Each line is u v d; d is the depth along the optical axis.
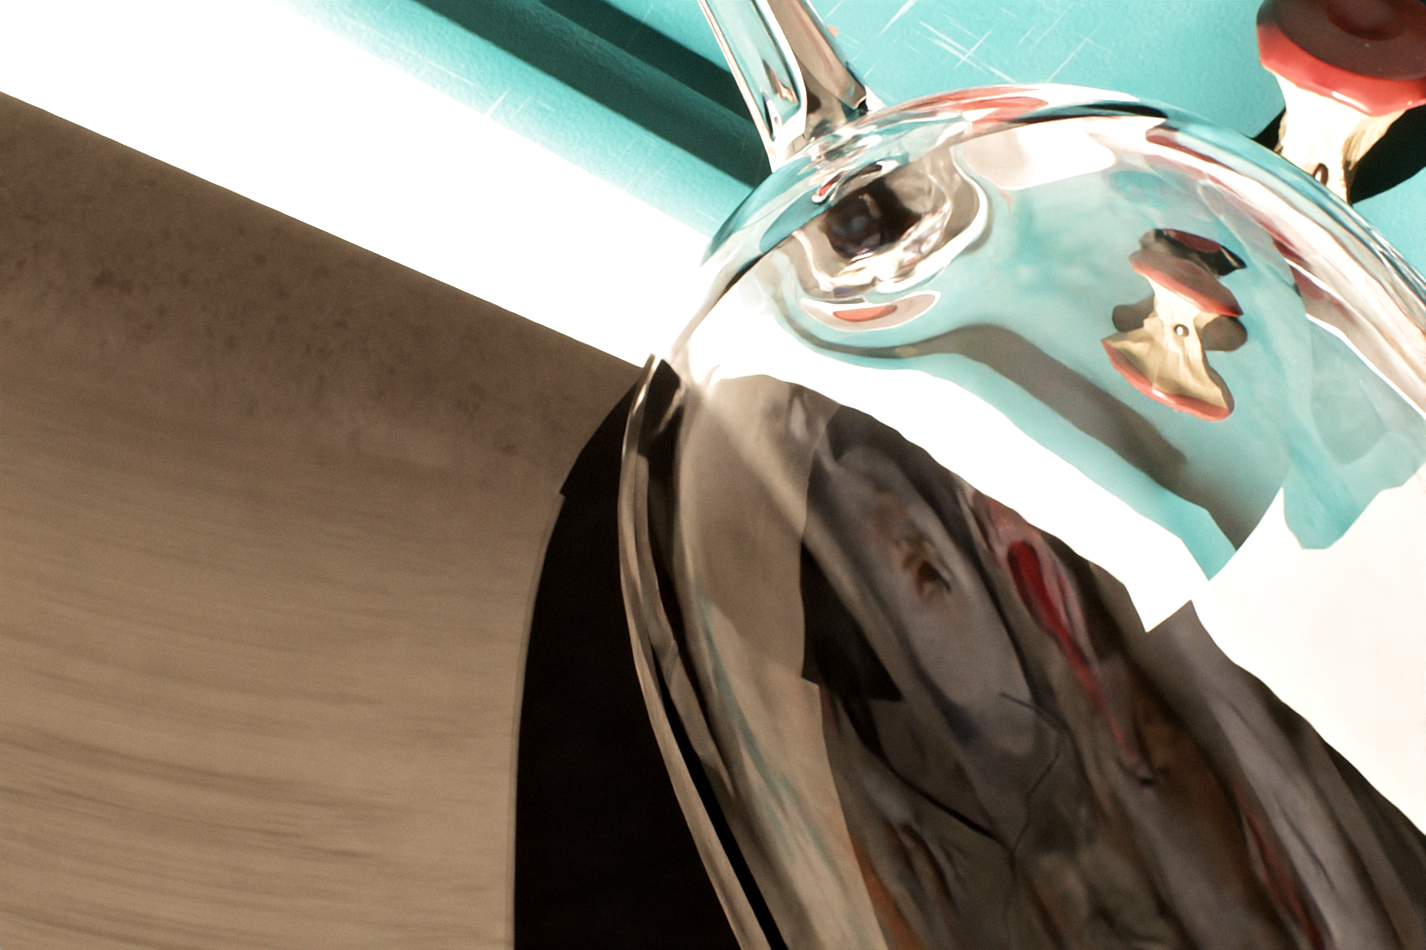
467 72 0.713
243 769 1.129
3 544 1.140
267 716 1.147
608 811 1.980
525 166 0.758
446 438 1.212
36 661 1.120
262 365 1.196
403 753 1.154
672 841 2.003
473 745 1.163
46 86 0.728
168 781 1.114
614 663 1.906
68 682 1.121
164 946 1.070
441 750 1.158
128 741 1.117
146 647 1.145
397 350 1.204
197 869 1.095
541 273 0.777
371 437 1.207
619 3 0.727
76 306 1.174
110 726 1.118
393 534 1.201
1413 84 0.723
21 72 0.725
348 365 1.203
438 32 0.706
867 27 0.742
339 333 1.200
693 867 2.019
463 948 1.106
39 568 1.142
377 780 1.144
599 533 1.844
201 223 1.175
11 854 1.066
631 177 0.736
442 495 1.210
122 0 0.717
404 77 0.739
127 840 1.091
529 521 1.213
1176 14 0.751
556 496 1.217
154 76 0.730
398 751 1.154
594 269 0.778
